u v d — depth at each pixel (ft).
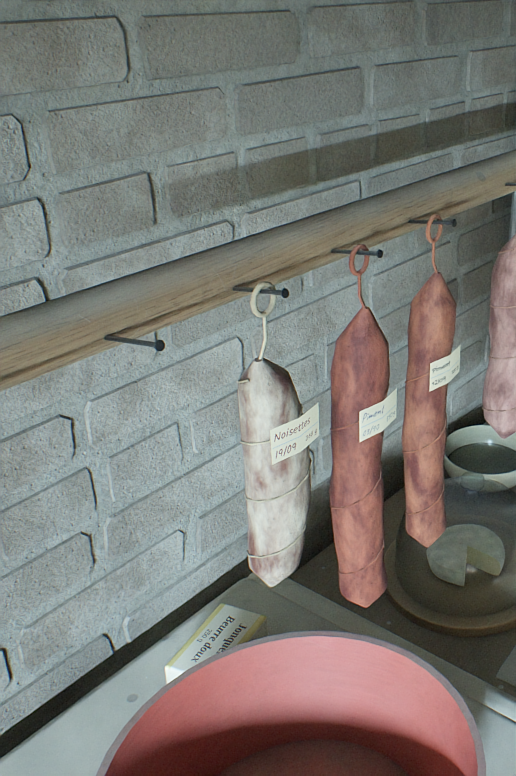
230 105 3.096
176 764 2.631
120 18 2.634
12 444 2.708
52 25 2.446
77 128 2.604
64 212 2.638
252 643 2.780
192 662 3.025
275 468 1.934
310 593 3.563
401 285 4.346
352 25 3.507
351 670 2.854
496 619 3.881
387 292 4.256
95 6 2.554
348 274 3.966
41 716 3.118
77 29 2.512
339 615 3.455
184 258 1.803
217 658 2.714
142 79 2.758
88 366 2.871
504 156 2.807
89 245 2.760
